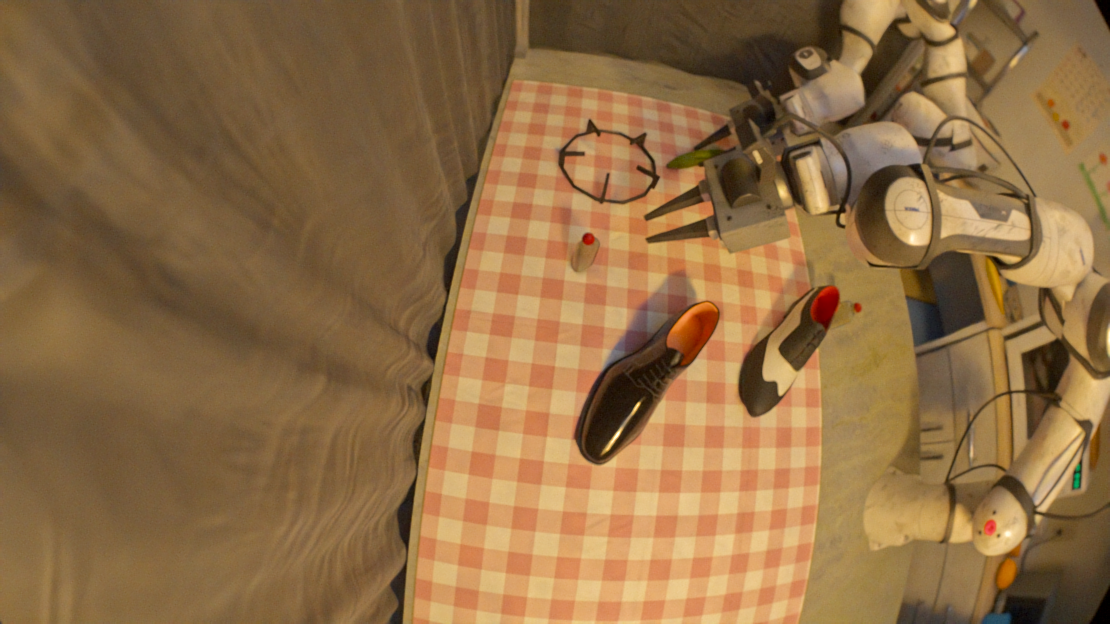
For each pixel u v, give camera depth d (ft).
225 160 0.456
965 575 1.211
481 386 1.830
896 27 1.361
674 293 2.046
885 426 1.793
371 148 0.984
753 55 2.492
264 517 0.563
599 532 1.603
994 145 1.662
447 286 2.416
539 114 2.486
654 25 2.464
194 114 0.355
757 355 1.837
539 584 1.501
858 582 1.421
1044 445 0.459
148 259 0.330
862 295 2.123
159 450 0.338
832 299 1.849
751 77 2.713
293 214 0.707
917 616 1.522
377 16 0.770
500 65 2.475
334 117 0.714
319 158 0.715
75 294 0.188
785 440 1.771
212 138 0.412
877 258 0.893
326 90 0.652
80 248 0.194
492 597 1.465
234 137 0.469
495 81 2.374
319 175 0.746
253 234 0.551
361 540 1.167
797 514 1.619
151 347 0.329
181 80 0.304
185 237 0.399
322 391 0.836
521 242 2.112
